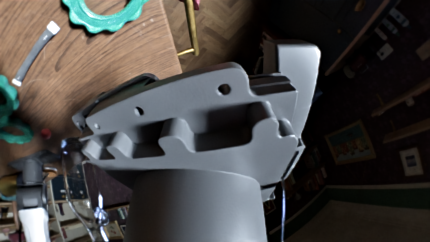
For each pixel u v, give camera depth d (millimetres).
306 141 1560
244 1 780
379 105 466
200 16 837
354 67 520
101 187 1620
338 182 1159
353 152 870
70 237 779
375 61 379
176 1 639
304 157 1464
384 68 321
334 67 615
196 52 267
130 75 170
